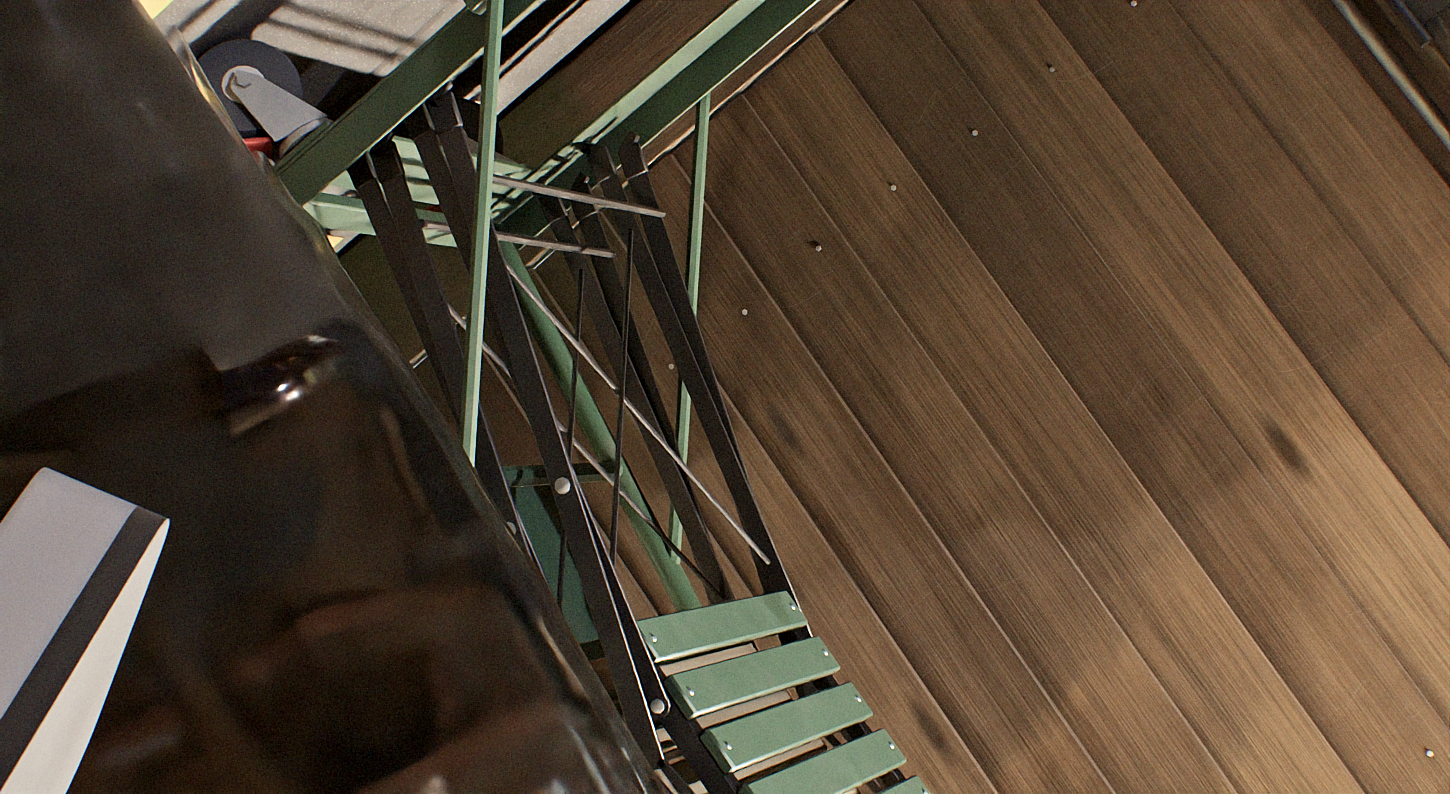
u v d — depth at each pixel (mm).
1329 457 2244
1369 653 2228
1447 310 2210
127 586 114
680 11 2483
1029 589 2349
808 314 2438
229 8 2010
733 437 2316
